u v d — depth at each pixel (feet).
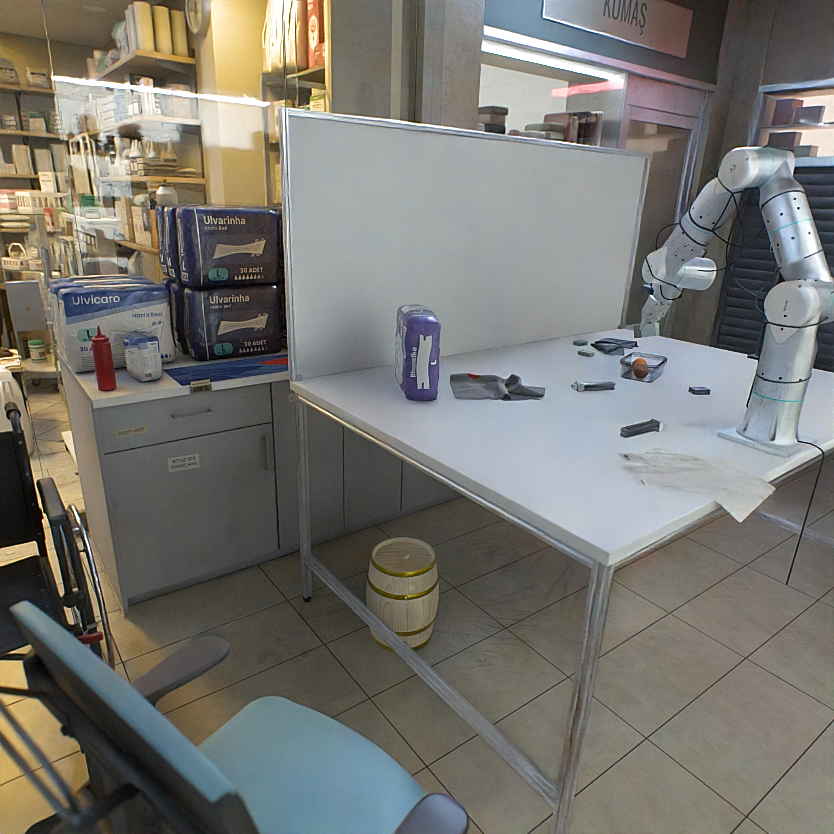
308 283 6.592
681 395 6.802
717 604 8.027
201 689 6.354
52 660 2.480
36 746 1.598
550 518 4.046
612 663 6.926
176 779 1.977
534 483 4.541
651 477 4.705
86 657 2.262
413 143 6.871
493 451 5.093
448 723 6.053
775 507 10.716
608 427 5.740
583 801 5.313
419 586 6.680
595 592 3.888
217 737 3.742
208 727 5.907
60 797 5.180
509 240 8.218
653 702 6.402
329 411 6.258
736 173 5.252
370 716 6.101
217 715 6.046
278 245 7.951
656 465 4.927
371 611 6.535
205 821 2.034
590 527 3.952
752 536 9.734
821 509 10.704
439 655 6.949
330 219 6.527
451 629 7.377
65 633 2.404
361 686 6.469
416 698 6.341
